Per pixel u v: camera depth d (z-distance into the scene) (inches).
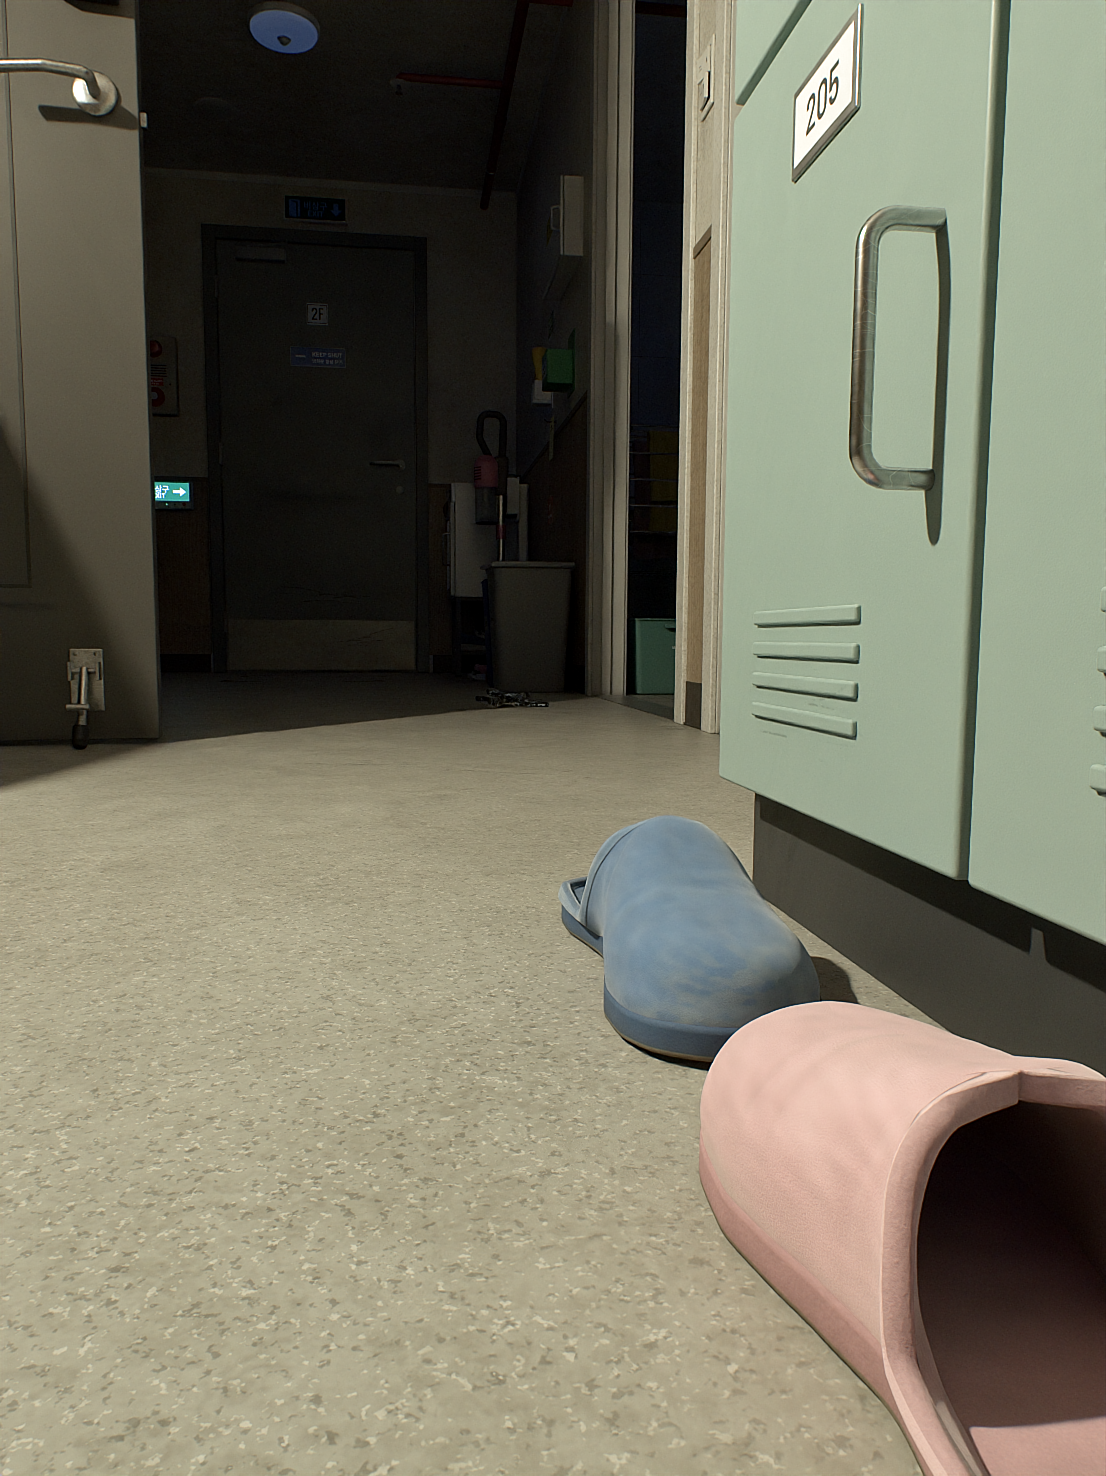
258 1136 14.14
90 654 64.26
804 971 17.10
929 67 16.07
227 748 63.25
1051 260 13.12
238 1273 11.09
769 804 26.68
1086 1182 10.44
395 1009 19.00
